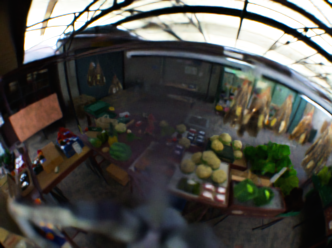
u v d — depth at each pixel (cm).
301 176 143.3
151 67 6.1
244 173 109.6
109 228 25.8
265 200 59.3
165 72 6.0
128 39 512.6
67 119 329.3
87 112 226.1
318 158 32.5
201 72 504.5
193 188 96.3
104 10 15.5
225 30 23.1
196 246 17.2
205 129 345.4
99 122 163.0
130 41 552.7
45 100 199.7
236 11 149.0
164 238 35.2
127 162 116.7
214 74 482.8
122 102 484.2
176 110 6.9
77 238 67.7
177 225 42.9
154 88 6.1
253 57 47.1
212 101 546.4
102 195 146.3
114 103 470.5
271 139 307.6
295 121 314.2
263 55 291.2
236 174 115.4
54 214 18.5
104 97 532.2
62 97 317.6
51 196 97.5
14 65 61.4
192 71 520.5
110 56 479.2
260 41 19.8
